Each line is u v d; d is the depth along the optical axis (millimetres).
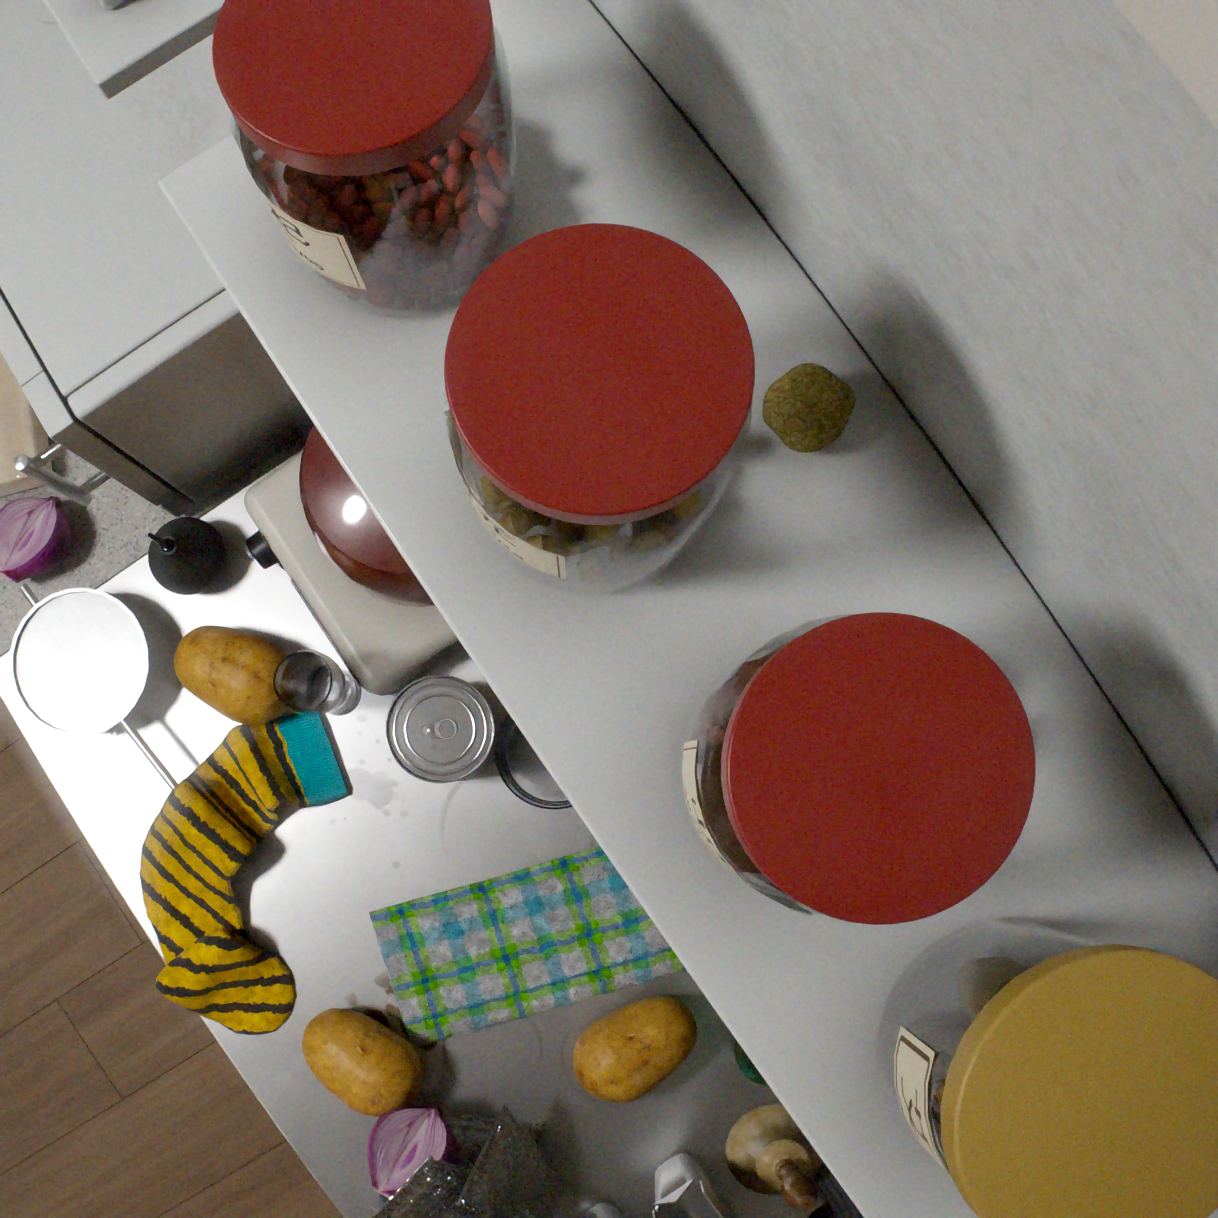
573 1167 1084
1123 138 304
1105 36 284
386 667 1068
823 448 541
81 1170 1885
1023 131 342
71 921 1929
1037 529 501
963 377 478
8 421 1160
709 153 556
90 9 594
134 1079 1903
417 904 1103
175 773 1117
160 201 894
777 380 520
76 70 906
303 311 546
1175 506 392
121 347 882
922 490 540
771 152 504
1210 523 378
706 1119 1090
